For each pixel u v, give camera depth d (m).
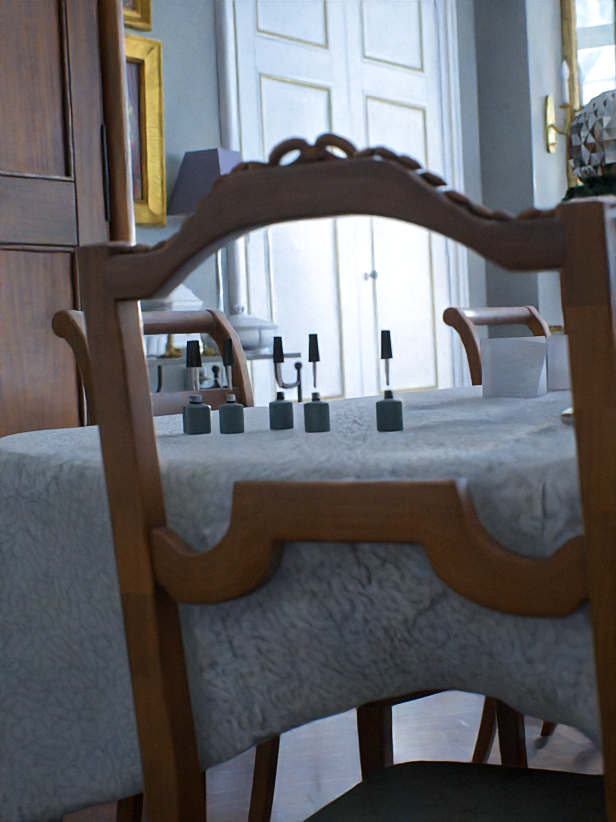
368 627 1.125
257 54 5.713
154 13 5.221
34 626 1.349
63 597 1.327
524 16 7.014
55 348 3.858
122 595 1.153
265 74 5.749
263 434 1.600
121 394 1.123
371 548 1.091
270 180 1.028
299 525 1.066
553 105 7.223
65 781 1.353
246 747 1.177
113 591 1.272
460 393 2.561
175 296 4.847
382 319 6.417
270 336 5.070
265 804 2.459
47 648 1.346
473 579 1.017
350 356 6.200
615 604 0.978
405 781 1.419
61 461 1.302
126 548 1.144
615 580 0.976
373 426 1.655
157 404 2.306
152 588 1.141
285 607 1.130
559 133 7.097
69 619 1.328
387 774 1.463
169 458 1.221
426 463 1.074
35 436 1.751
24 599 1.350
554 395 2.310
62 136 3.895
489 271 7.168
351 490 1.042
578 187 1.496
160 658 1.148
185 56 5.356
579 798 1.336
